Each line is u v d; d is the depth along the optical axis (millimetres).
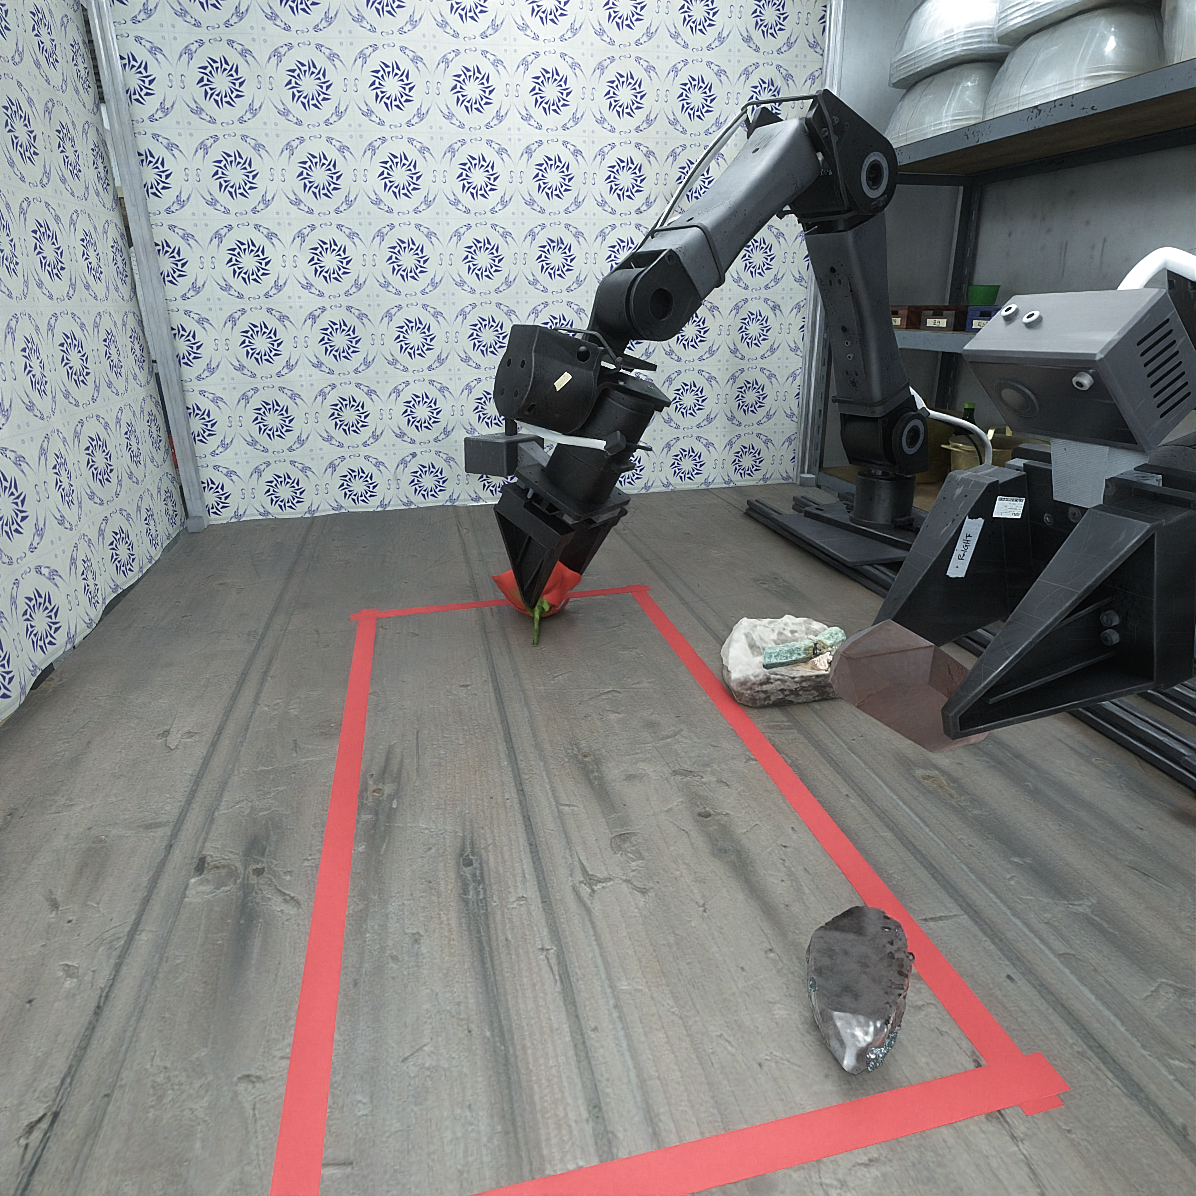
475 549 937
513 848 421
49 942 360
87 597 717
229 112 919
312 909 380
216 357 1008
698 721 545
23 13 699
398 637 692
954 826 431
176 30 880
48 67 740
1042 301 283
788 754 503
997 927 360
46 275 712
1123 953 344
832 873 397
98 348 807
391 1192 256
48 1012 324
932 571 323
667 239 622
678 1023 316
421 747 519
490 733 534
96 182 847
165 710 572
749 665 554
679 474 1218
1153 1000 320
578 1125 277
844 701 568
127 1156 267
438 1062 301
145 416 943
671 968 342
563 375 578
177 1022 319
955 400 2384
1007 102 1585
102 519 789
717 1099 285
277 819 447
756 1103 283
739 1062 299
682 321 624
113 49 851
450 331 1063
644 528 1010
